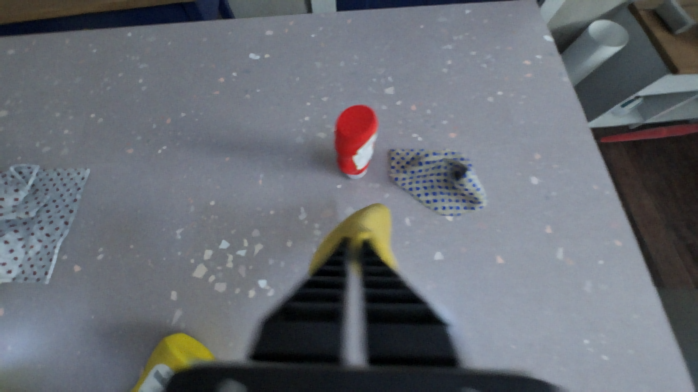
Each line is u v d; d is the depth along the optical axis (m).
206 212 0.428
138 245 0.415
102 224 0.430
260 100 0.501
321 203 0.423
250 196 0.434
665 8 0.907
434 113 0.470
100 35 0.588
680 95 1.082
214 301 0.380
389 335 0.082
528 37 0.520
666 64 0.883
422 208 0.411
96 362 0.360
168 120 0.496
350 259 0.135
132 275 0.399
